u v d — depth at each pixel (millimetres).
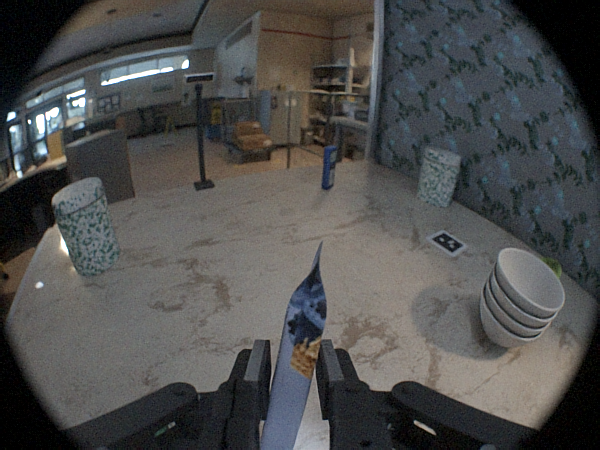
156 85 6369
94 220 357
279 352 92
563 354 214
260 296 392
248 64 4221
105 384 209
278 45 3830
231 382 72
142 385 228
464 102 640
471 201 729
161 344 290
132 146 5401
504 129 538
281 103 4013
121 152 1572
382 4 712
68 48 2898
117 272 402
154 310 341
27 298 275
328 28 3998
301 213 638
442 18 545
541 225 492
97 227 366
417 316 357
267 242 522
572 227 385
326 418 79
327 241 534
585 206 331
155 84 6332
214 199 693
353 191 781
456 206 743
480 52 499
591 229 318
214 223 579
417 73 759
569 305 310
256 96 4196
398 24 716
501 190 611
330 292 406
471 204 731
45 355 199
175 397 60
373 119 994
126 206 648
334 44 4182
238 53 4633
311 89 4564
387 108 948
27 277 322
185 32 5213
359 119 1451
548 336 263
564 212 409
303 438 202
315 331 92
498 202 631
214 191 743
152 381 237
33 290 299
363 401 63
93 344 256
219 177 3100
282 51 3929
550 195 445
